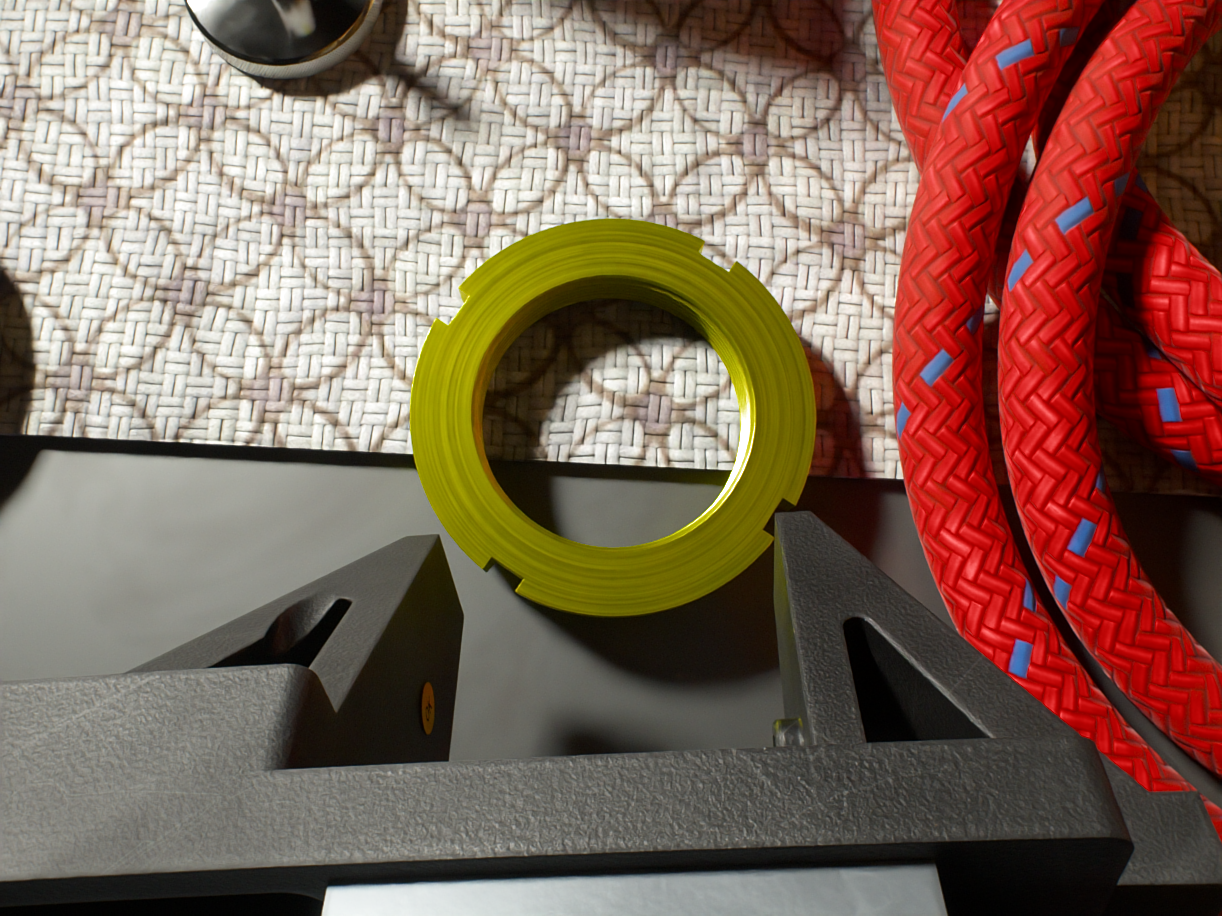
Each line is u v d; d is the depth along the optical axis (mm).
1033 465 141
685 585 143
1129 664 143
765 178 164
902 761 72
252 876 72
